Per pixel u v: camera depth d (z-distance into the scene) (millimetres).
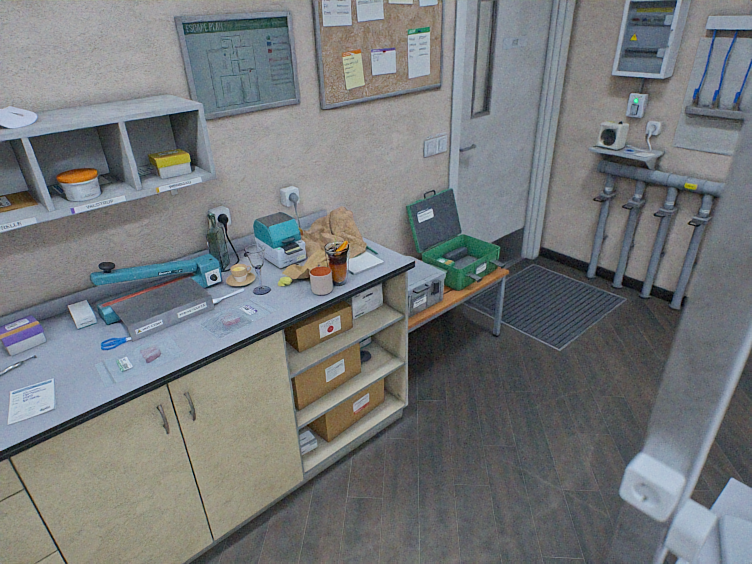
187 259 2028
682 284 3184
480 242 2929
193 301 1712
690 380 705
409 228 2880
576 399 2599
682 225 3143
